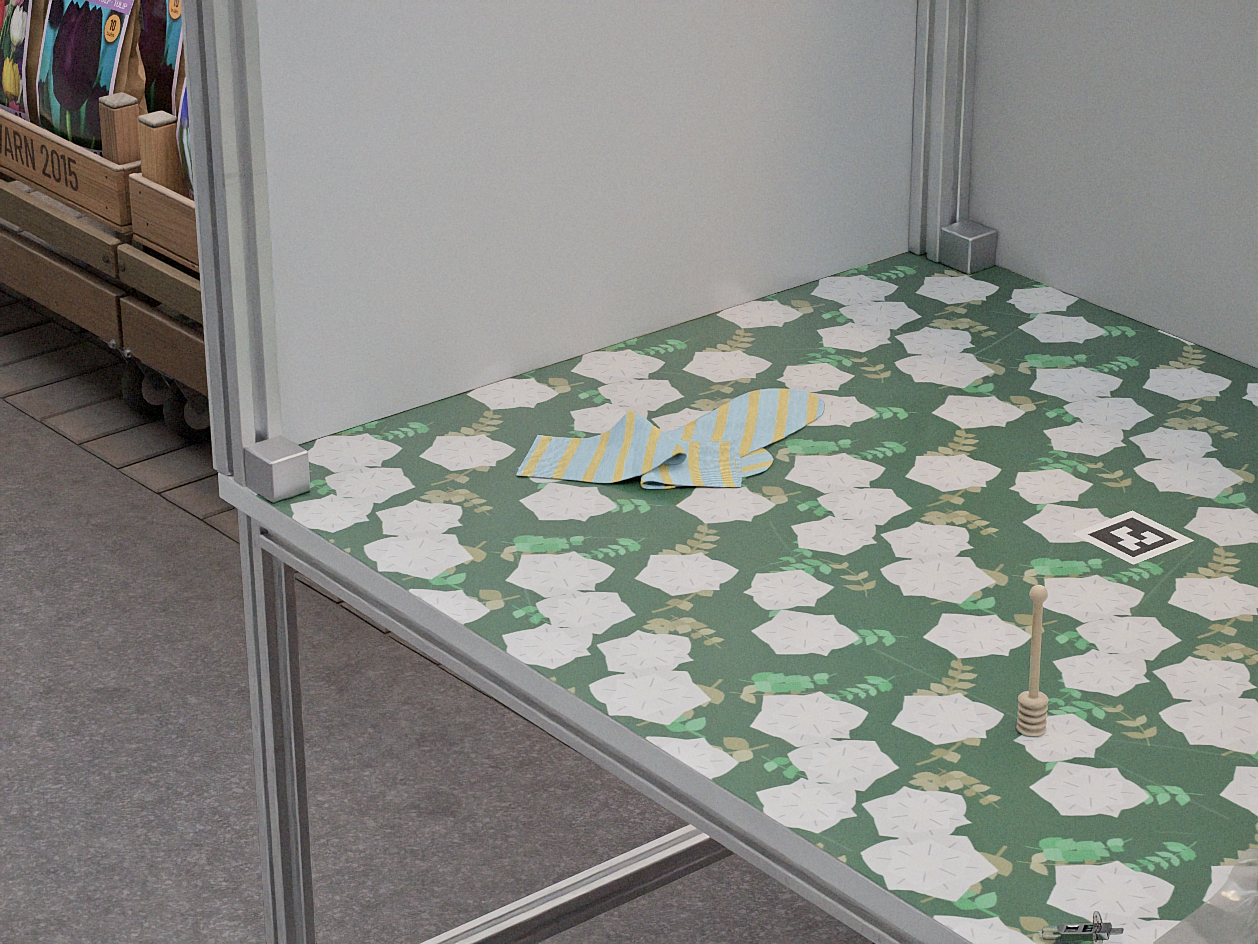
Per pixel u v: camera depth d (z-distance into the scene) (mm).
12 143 4299
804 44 2671
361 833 3298
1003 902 1851
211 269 2330
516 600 2213
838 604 2205
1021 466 2417
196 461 4169
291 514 2344
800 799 1960
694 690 2091
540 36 2477
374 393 2492
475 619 2186
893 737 2031
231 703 3558
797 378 2578
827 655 2135
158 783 3395
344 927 3133
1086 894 1858
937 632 2165
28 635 3712
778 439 2462
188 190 4038
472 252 2508
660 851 2878
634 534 2310
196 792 3377
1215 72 2538
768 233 2722
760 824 1952
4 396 4377
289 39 2320
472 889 3197
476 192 2489
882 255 2828
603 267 2608
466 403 2534
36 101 4308
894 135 2783
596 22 2510
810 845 1915
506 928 2750
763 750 2017
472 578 2245
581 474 2402
